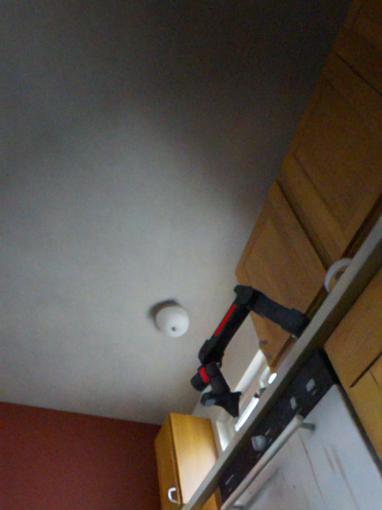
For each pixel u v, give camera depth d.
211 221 2.135
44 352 2.523
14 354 2.491
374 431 0.732
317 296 1.411
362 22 1.364
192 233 2.159
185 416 2.830
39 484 2.522
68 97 1.668
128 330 2.528
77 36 1.555
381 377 0.733
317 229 1.476
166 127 1.803
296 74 1.779
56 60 1.588
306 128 1.589
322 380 0.883
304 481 0.905
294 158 1.632
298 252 1.534
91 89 1.665
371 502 0.727
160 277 2.305
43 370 2.627
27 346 2.466
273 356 1.609
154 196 1.988
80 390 2.826
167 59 1.650
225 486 1.246
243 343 2.606
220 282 2.416
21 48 1.548
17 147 1.750
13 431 2.658
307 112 1.583
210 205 2.076
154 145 1.840
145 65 1.648
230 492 1.212
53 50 1.568
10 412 2.732
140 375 2.840
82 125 1.739
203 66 1.688
